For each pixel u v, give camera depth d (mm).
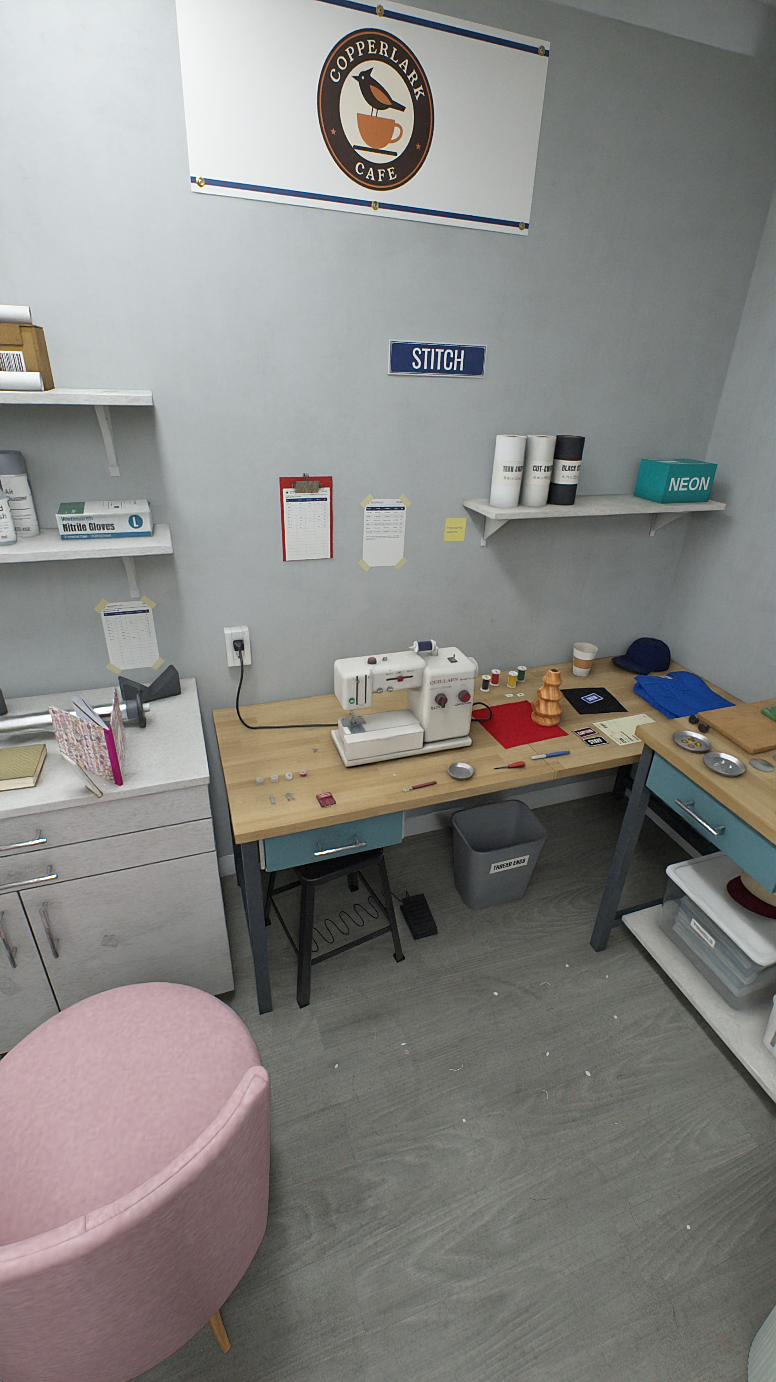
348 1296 1296
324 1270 1332
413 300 1668
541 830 2198
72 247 1378
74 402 1313
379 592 2033
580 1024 1864
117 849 1482
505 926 2184
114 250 1406
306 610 1973
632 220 1768
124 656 1838
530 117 1563
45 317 1418
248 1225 1077
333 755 1790
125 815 1447
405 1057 1755
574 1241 1393
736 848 1461
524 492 1911
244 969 1990
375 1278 1323
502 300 1746
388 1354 1220
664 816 2574
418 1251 1367
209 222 1442
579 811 2774
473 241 1652
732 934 1692
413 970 2010
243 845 1536
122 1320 892
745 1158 1555
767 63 1698
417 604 2103
